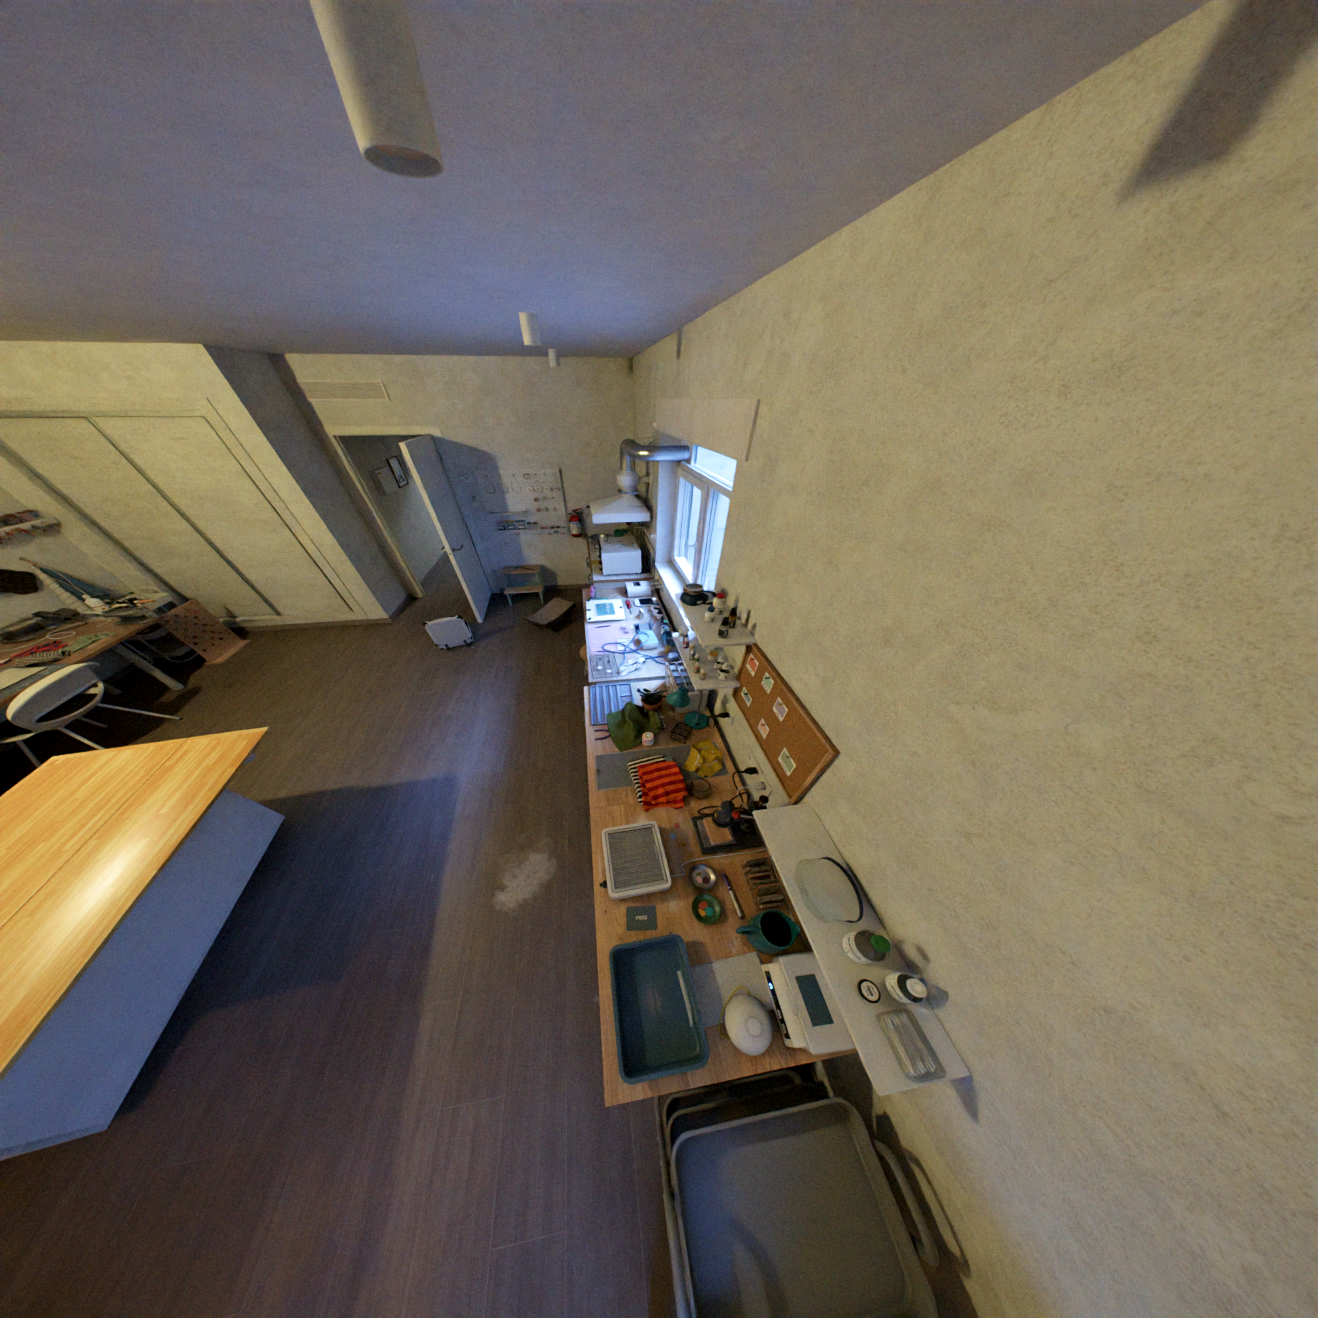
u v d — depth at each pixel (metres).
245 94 0.393
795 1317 0.707
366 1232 1.061
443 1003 1.461
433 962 1.567
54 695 2.113
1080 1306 0.520
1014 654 0.502
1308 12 0.264
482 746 2.537
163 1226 1.068
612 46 0.339
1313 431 0.280
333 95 0.395
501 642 3.612
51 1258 1.028
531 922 1.687
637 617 2.763
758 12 0.309
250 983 1.511
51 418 2.438
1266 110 0.283
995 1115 0.615
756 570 1.250
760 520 1.177
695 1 0.301
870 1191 0.819
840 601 0.843
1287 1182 0.334
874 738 0.788
